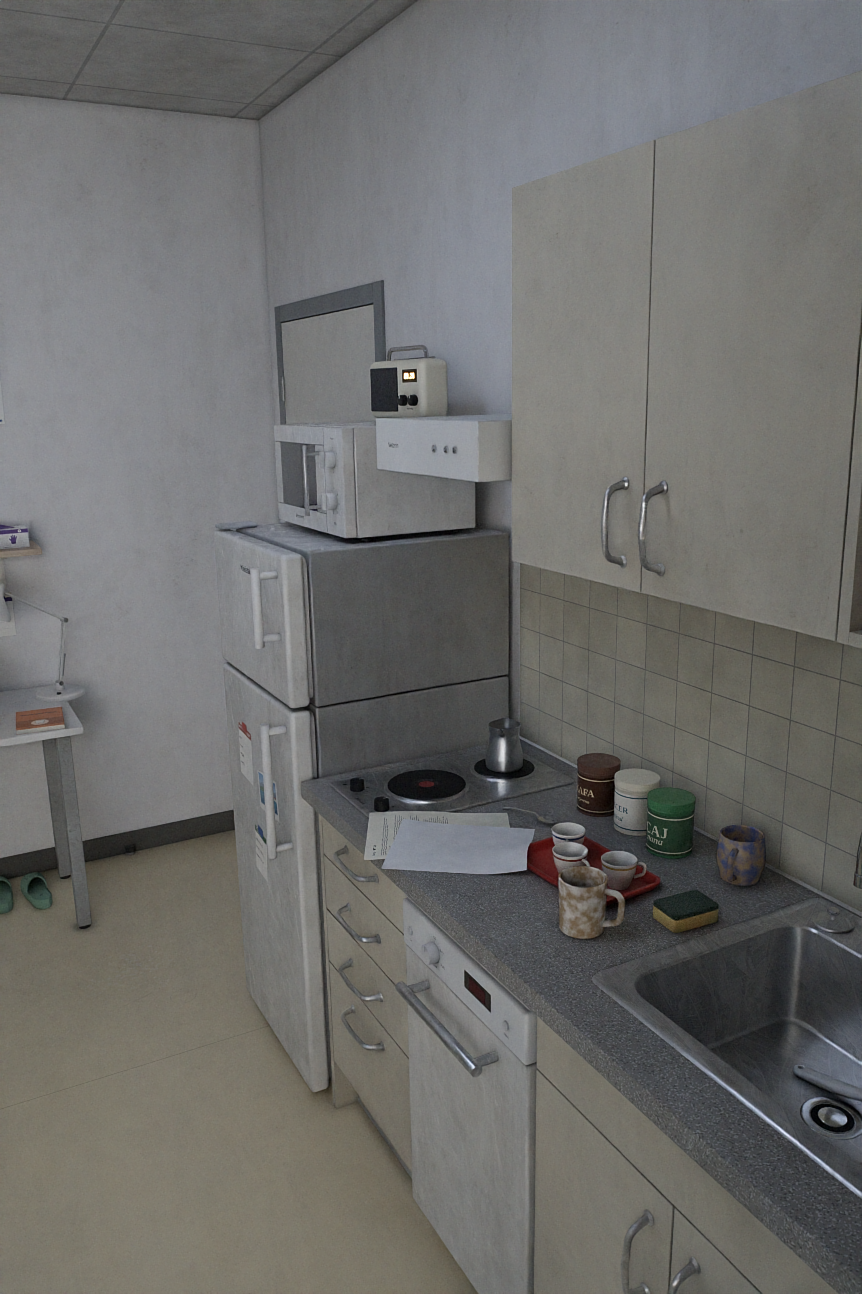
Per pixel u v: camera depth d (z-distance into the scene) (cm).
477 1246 189.2
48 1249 216.6
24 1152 245.1
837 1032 163.7
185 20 271.9
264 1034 289.9
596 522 170.3
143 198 359.9
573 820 212.0
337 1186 233.2
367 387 317.9
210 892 374.3
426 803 220.8
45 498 365.6
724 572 145.2
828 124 119.7
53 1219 224.7
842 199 119.5
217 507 396.5
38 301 350.9
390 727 246.3
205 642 405.7
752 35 168.3
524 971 156.9
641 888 178.7
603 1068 137.8
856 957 159.4
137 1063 278.0
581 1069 150.4
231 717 278.5
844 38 153.0
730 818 197.2
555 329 173.3
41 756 384.3
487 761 237.4
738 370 137.7
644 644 213.5
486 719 259.4
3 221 340.5
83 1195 231.5
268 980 280.9
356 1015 235.2
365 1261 212.5
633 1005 146.9
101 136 349.2
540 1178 166.2
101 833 401.8
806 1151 118.0
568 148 215.4
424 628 245.0
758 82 168.6
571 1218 158.8
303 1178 235.8
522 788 228.2
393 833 206.9
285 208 360.7
